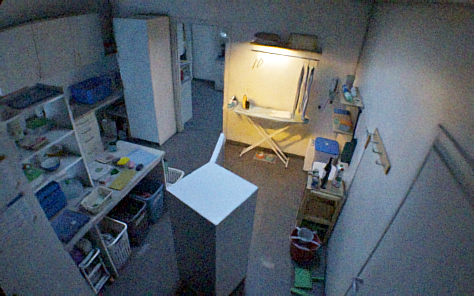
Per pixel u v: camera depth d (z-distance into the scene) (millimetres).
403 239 1081
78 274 1750
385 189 1519
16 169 1169
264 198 3513
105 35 4043
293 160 4390
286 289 2422
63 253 1581
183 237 1865
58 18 2829
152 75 3733
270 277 2522
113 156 2550
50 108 1788
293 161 4364
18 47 2396
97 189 2026
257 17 3463
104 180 2184
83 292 1825
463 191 751
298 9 3271
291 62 3653
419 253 925
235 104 4074
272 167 4157
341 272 2017
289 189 3723
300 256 2624
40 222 1368
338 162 3371
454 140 894
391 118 1678
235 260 2009
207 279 1923
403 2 1797
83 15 3161
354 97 2786
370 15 3066
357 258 1719
